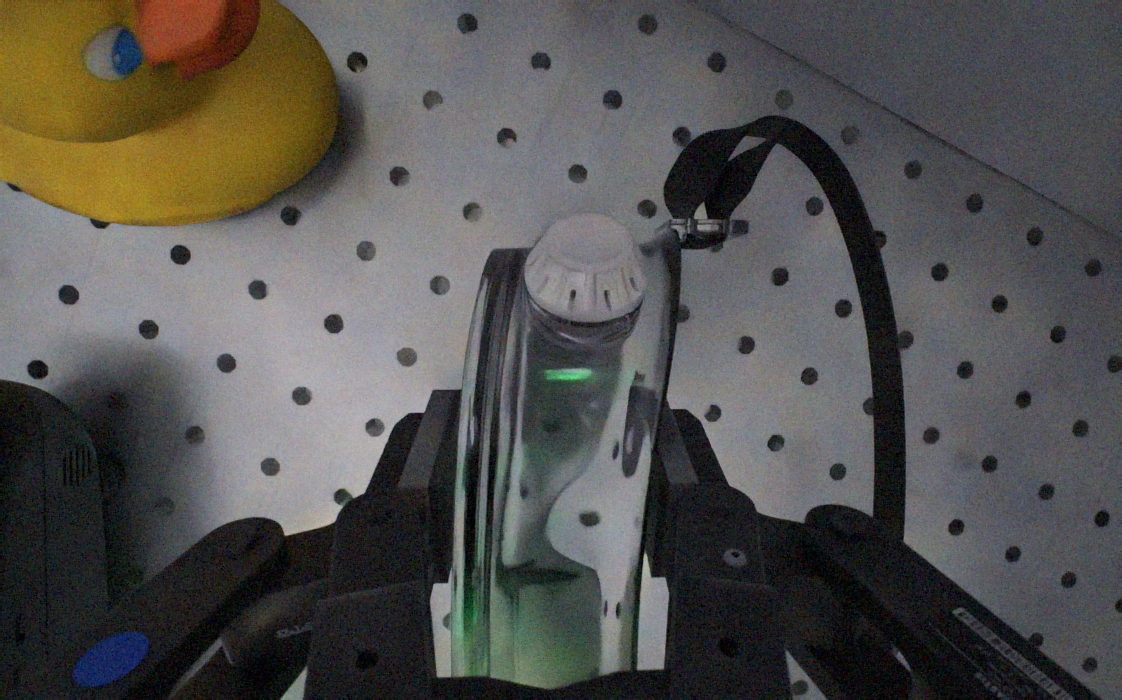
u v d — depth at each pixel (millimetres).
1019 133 174
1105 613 219
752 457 202
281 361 187
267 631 85
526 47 183
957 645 70
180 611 74
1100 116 153
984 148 189
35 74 101
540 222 189
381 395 191
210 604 75
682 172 141
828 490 206
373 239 186
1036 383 208
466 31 192
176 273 182
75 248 179
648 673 69
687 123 189
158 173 143
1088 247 204
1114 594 219
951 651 70
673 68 187
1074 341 207
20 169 143
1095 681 222
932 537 211
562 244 107
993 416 208
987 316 204
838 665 90
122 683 65
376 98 181
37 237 178
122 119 116
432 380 192
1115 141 159
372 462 193
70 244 179
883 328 169
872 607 78
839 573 83
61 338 182
